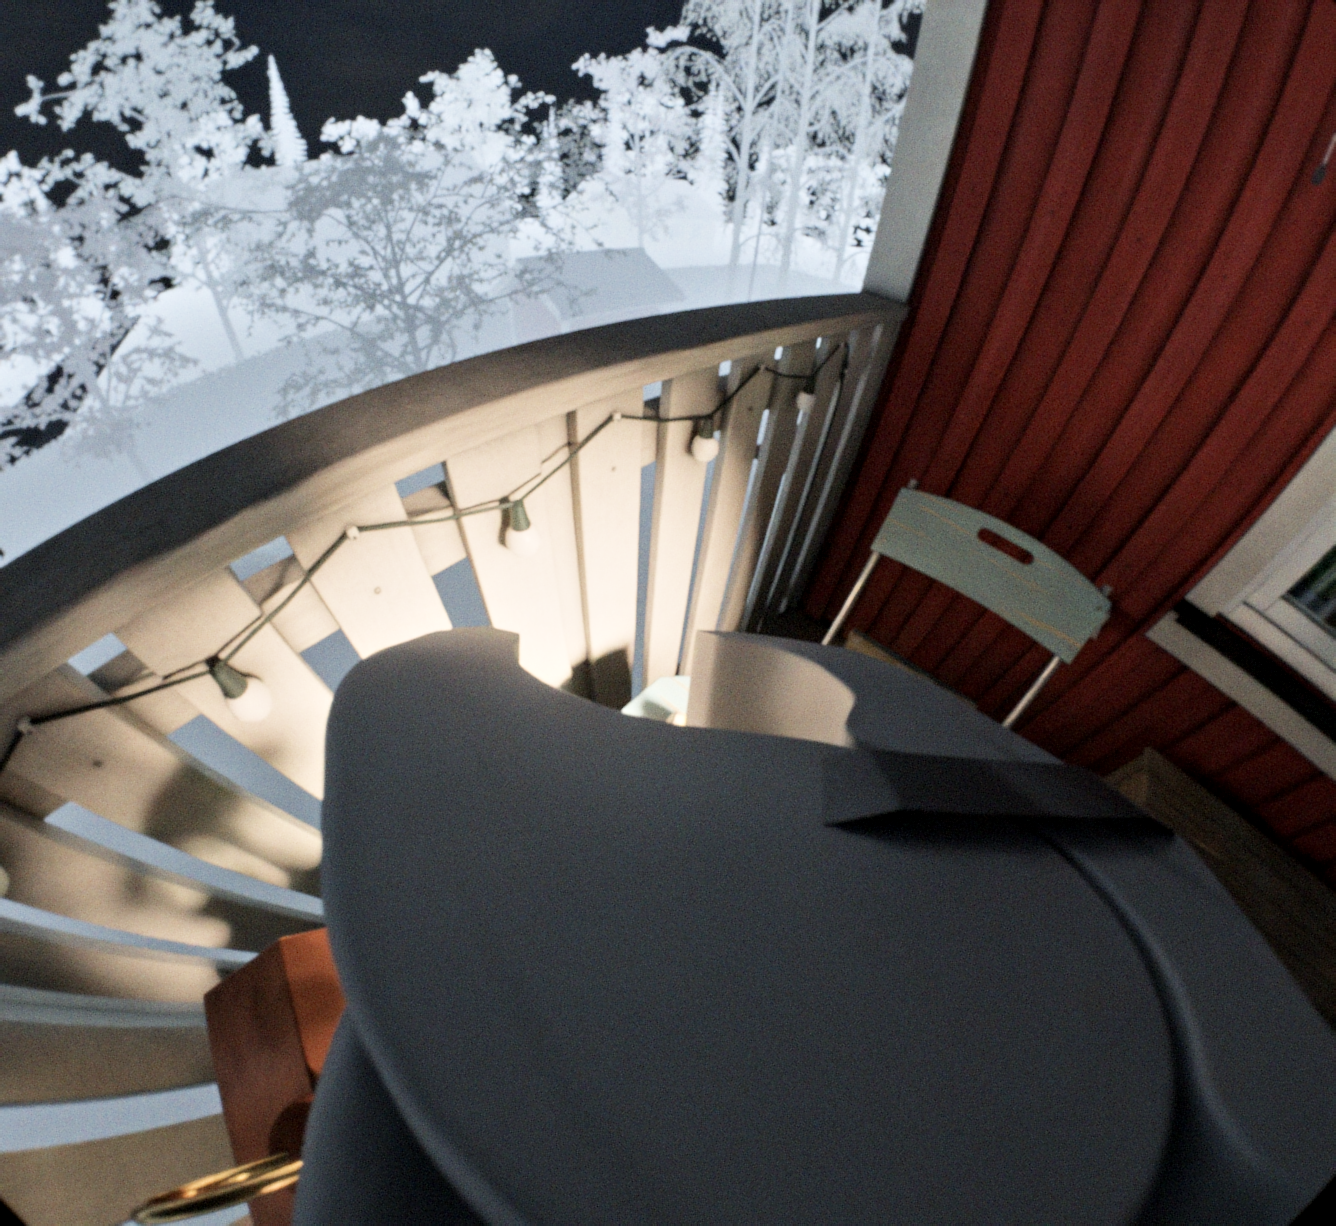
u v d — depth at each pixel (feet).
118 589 0.619
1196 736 2.567
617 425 1.593
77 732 0.667
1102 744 3.288
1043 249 2.099
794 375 2.245
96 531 0.695
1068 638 2.167
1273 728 2.037
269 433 0.994
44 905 0.658
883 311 2.600
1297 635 1.858
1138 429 2.200
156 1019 1.194
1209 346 1.690
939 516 2.495
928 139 2.158
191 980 1.231
